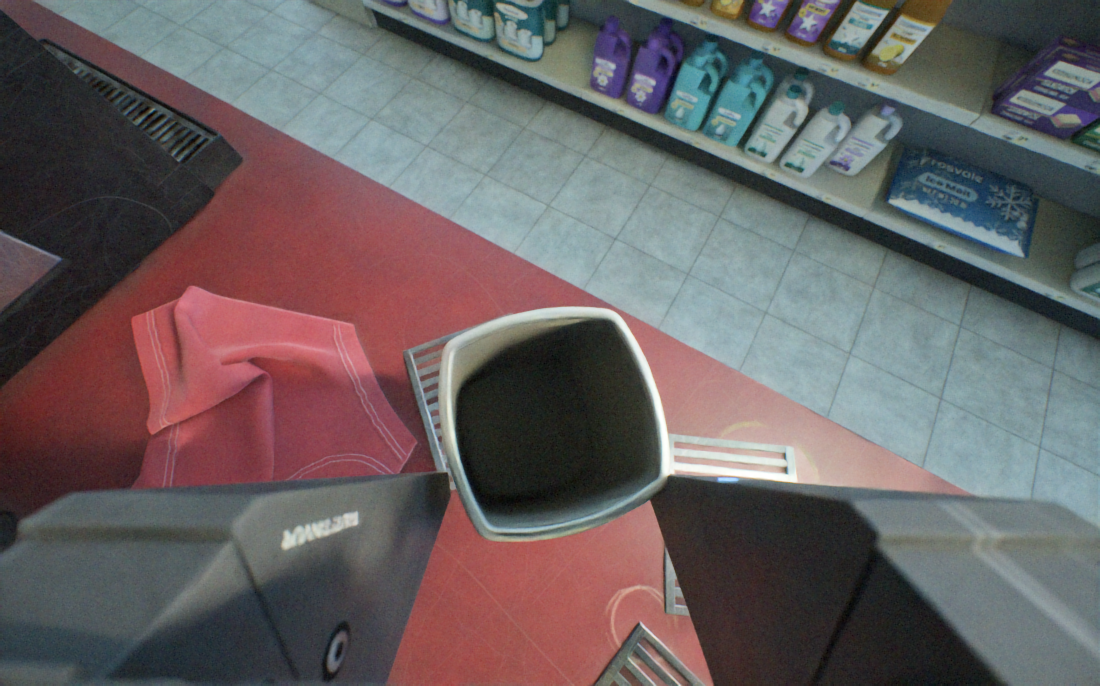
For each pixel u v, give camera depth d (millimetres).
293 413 364
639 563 323
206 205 448
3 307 334
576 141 1665
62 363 384
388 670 83
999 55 1119
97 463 351
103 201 356
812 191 1416
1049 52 938
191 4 1981
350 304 404
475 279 414
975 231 1267
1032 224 1307
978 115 1042
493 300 405
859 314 1388
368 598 74
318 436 357
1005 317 1382
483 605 313
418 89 1772
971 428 1252
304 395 370
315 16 1946
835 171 1430
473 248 427
